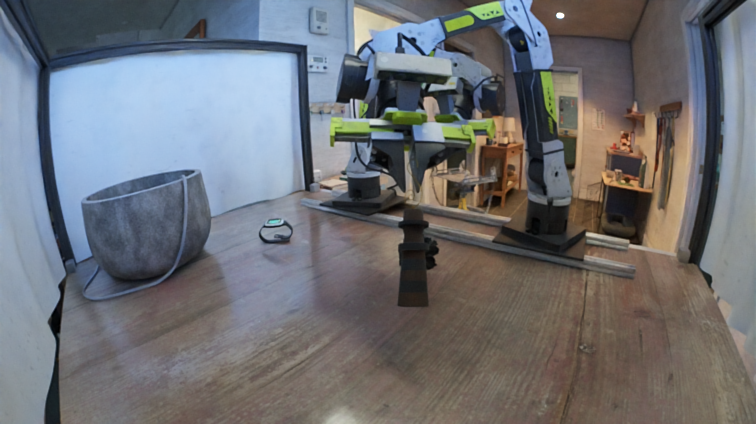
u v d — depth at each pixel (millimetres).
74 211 501
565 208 518
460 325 371
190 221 511
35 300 216
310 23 1451
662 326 277
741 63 188
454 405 249
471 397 256
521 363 290
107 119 543
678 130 1414
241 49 808
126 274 425
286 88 1003
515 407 233
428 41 382
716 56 256
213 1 1491
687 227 1271
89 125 505
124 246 402
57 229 434
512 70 4269
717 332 211
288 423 230
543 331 336
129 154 620
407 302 290
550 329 337
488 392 259
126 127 594
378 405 256
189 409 223
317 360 319
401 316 399
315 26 1454
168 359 288
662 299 332
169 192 462
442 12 2569
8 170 208
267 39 1287
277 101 984
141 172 667
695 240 391
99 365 238
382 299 442
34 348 164
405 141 379
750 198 212
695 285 334
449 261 550
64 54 355
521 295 422
